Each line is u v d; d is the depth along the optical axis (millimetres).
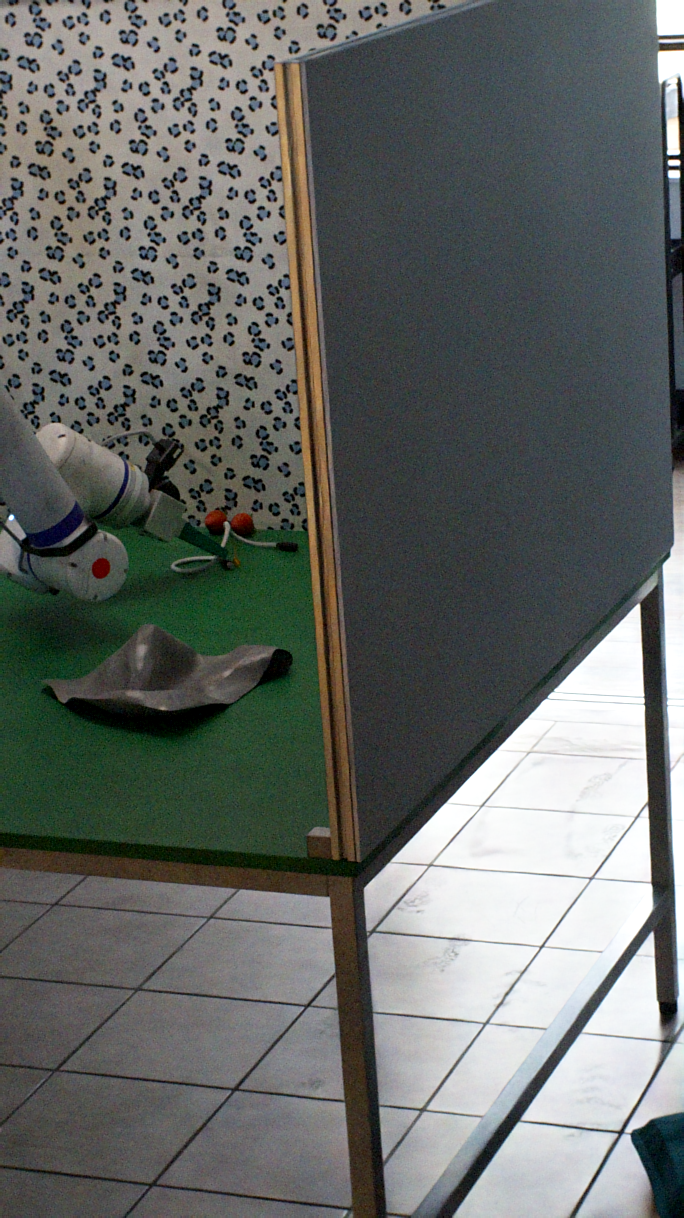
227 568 4361
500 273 3517
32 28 4466
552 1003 4582
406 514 3254
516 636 3643
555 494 3765
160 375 4560
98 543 3994
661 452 4230
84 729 3678
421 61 3230
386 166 3145
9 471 3929
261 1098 4327
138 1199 4056
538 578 3715
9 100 4517
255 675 3807
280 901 5062
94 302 4566
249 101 4367
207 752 3561
